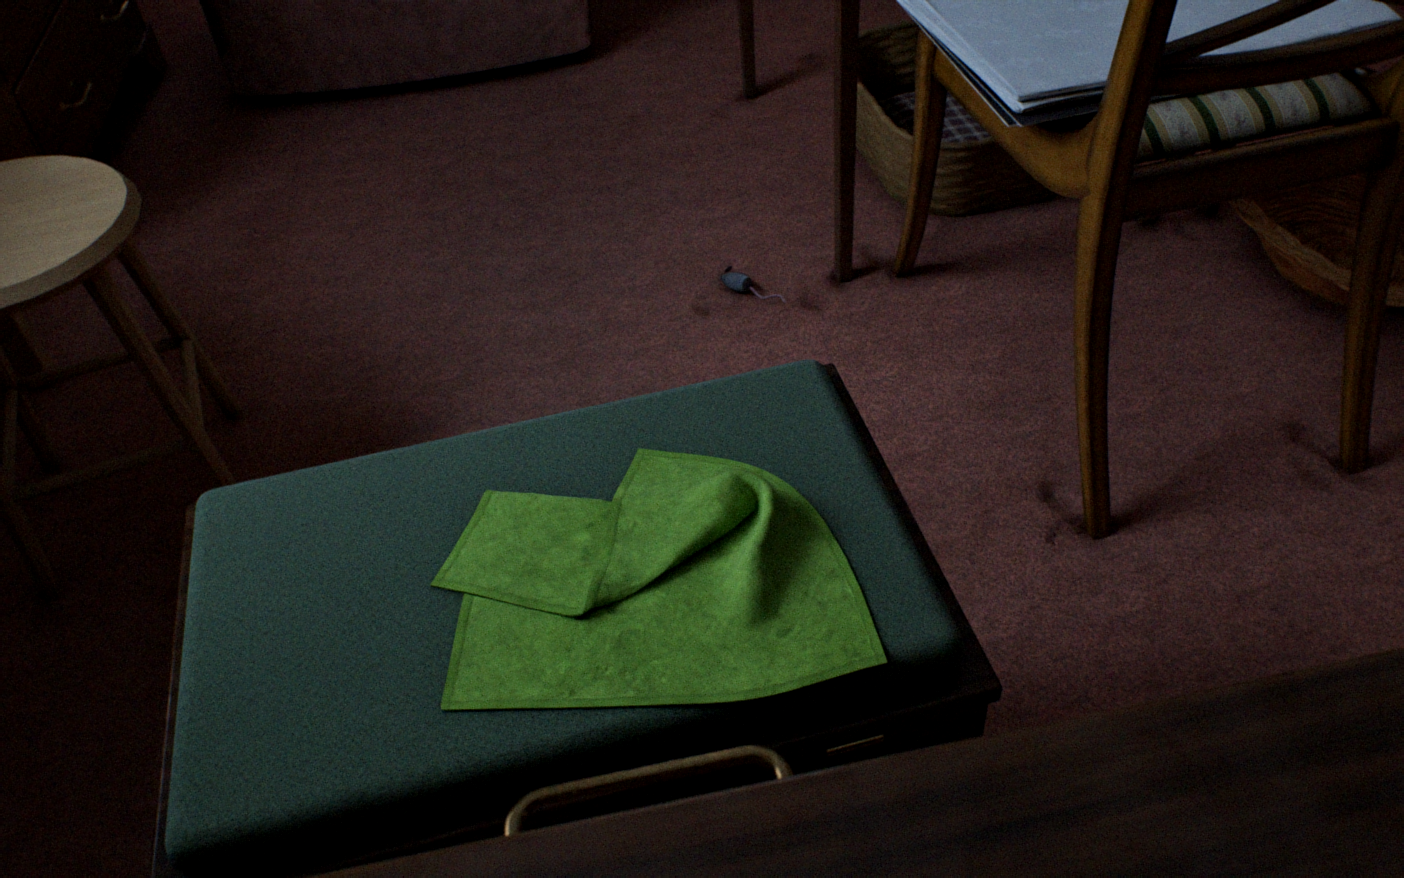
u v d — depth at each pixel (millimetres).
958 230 1977
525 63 2511
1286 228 1919
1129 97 1159
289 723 749
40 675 1403
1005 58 1344
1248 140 1313
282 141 2318
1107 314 1342
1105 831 380
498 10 2339
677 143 2234
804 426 924
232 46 2307
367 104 2413
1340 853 371
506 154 2237
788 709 759
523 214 2082
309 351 1829
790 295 1870
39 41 1973
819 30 2554
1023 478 1554
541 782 748
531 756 727
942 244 1950
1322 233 1906
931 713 779
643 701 745
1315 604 1382
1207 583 1413
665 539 832
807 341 1784
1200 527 1477
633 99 2370
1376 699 411
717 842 385
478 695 754
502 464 911
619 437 926
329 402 1738
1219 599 1395
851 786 397
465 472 906
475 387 1746
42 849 1238
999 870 373
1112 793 390
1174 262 1881
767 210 2051
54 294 1247
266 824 702
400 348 1823
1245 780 391
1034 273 1879
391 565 841
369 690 764
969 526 1498
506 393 1732
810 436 916
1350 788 387
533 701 749
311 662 783
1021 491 1537
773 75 2414
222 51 2325
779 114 2295
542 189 2139
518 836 390
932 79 1567
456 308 1890
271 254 2030
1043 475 1556
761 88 2376
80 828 1253
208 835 698
